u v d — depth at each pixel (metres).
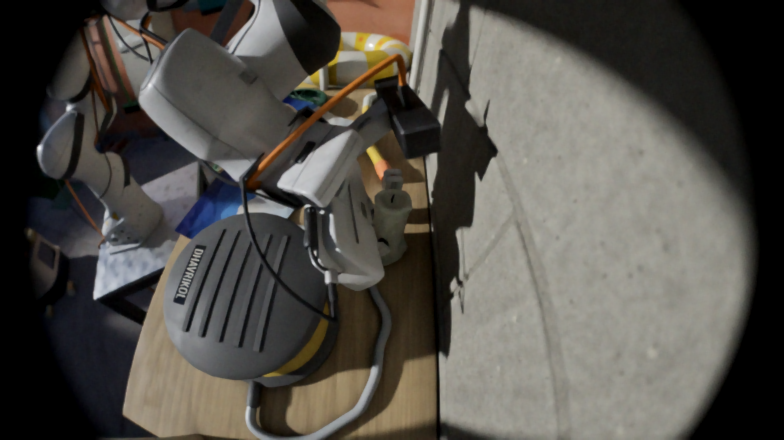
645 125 0.058
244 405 0.224
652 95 0.052
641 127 0.060
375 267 0.241
